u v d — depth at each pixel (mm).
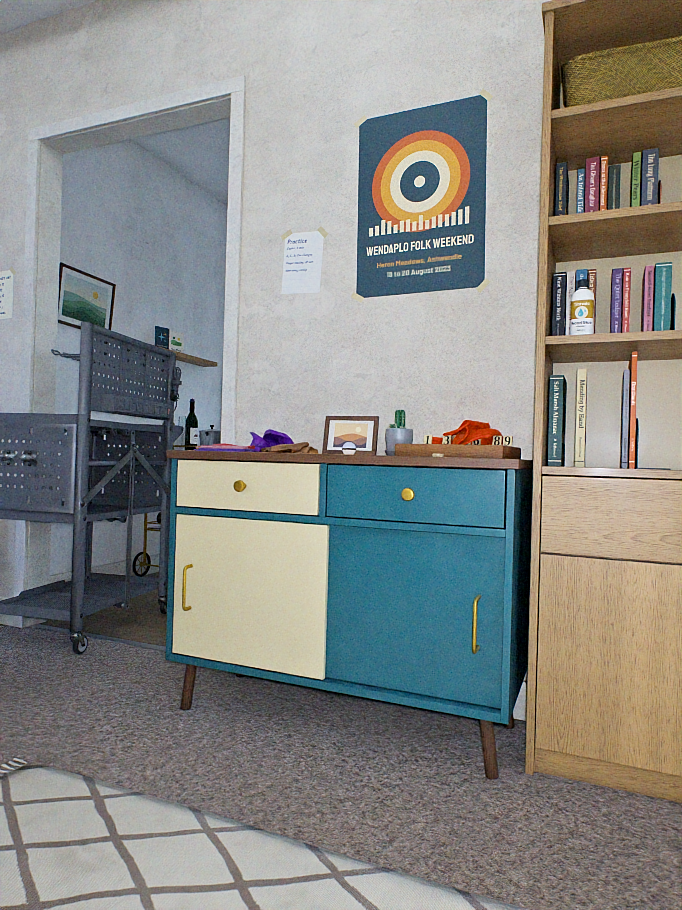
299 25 2120
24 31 2636
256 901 1018
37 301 2586
